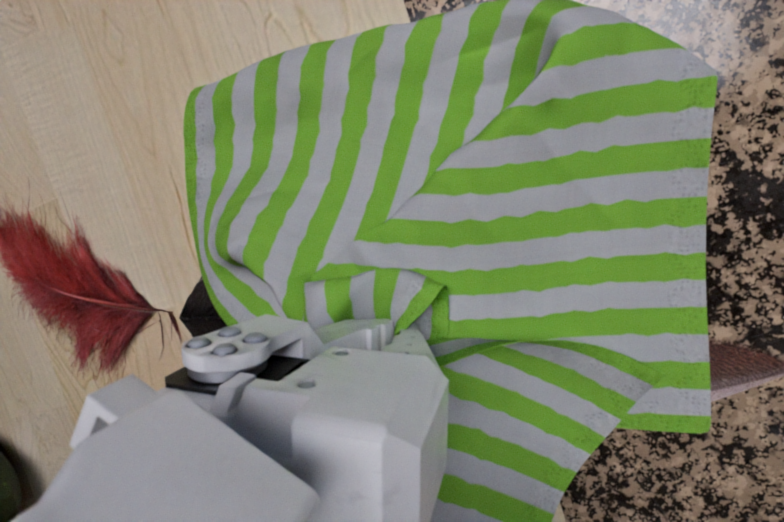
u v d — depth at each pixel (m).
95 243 0.260
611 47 0.160
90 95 0.245
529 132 0.164
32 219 0.270
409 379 0.105
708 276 0.178
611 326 0.188
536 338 0.192
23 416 0.299
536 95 0.158
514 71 0.179
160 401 0.070
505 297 0.190
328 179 0.210
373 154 0.204
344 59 0.192
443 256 0.189
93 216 0.257
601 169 0.177
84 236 0.257
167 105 0.233
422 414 0.097
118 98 0.240
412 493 0.088
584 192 0.180
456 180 0.177
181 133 0.233
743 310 0.176
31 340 0.286
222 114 0.216
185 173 0.233
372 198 0.206
